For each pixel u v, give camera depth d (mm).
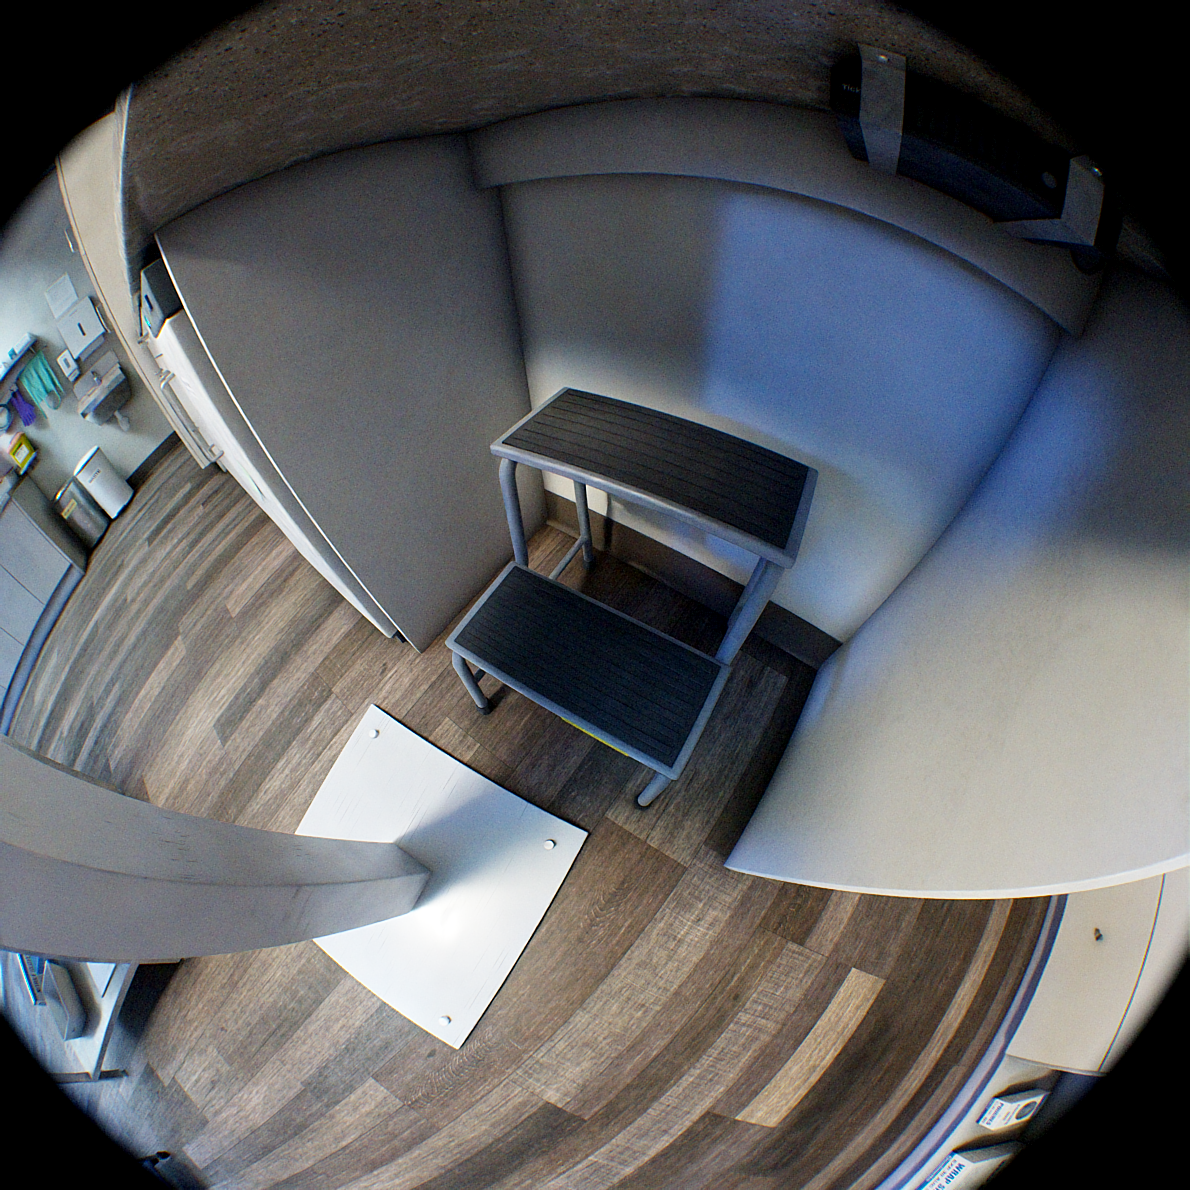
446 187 301
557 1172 237
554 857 611
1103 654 83
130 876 107
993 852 116
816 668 762
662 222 319
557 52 67
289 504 457
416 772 696
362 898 399
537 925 556
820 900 529
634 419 469
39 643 984
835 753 450
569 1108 347
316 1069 340
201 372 254
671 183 267
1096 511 100
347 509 511
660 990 482
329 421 412
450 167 279
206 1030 310
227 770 700
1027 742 131
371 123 128
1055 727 110
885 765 308
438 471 626
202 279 171
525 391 687
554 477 867
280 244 214
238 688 814
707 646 809
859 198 155
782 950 492
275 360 304
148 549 1213
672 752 473
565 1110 344
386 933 533
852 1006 393
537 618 581
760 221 259
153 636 930
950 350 232
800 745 613
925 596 386
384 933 533
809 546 581
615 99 164
